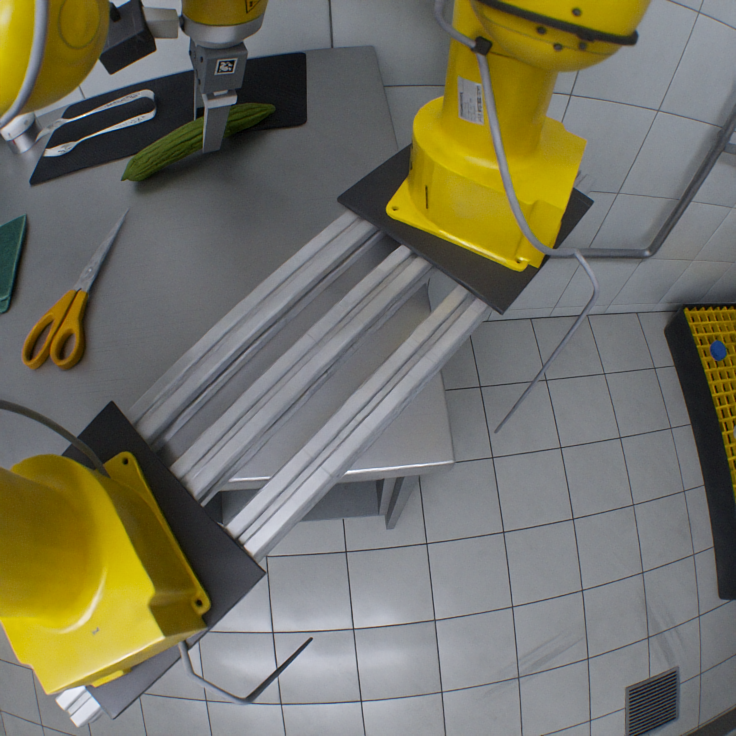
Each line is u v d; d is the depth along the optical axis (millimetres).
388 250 440
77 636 208
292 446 369
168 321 414
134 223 464
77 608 211
